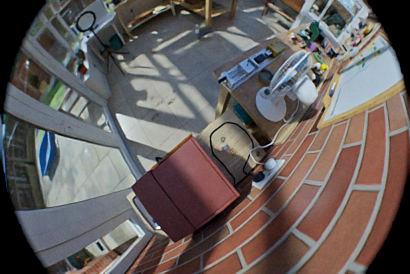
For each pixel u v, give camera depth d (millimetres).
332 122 284
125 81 1714
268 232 206
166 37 1885
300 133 496
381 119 70
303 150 366
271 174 423
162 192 392
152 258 405
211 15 1701
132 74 1736
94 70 1364
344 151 172
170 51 1811
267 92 644
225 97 942
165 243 520
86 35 1150
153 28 1957
